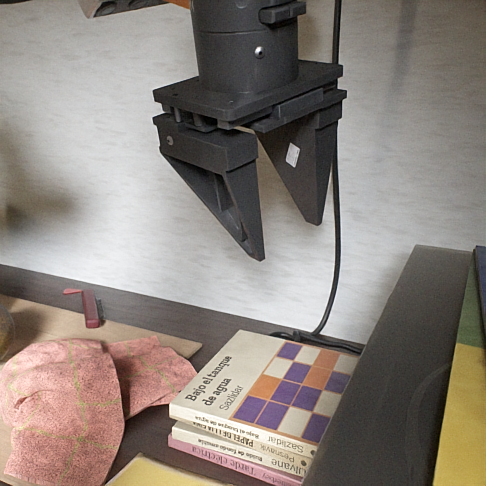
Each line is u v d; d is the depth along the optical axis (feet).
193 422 1.343
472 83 1.636
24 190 2.561
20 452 1.262
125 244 2.382
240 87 0.969
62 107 2.334
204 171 1.137
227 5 0.899
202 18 0.937
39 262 2.645
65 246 2.543
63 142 2.383
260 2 0.897
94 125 2.286
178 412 1.321
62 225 2.516
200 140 0.977
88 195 2.401
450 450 0.614
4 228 2.687
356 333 2.005
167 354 1.712
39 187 2.515
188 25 1.983
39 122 2.412
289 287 2.078
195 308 2.225
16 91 2.421
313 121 1.102
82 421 1.386
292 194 1.246
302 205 1.237
